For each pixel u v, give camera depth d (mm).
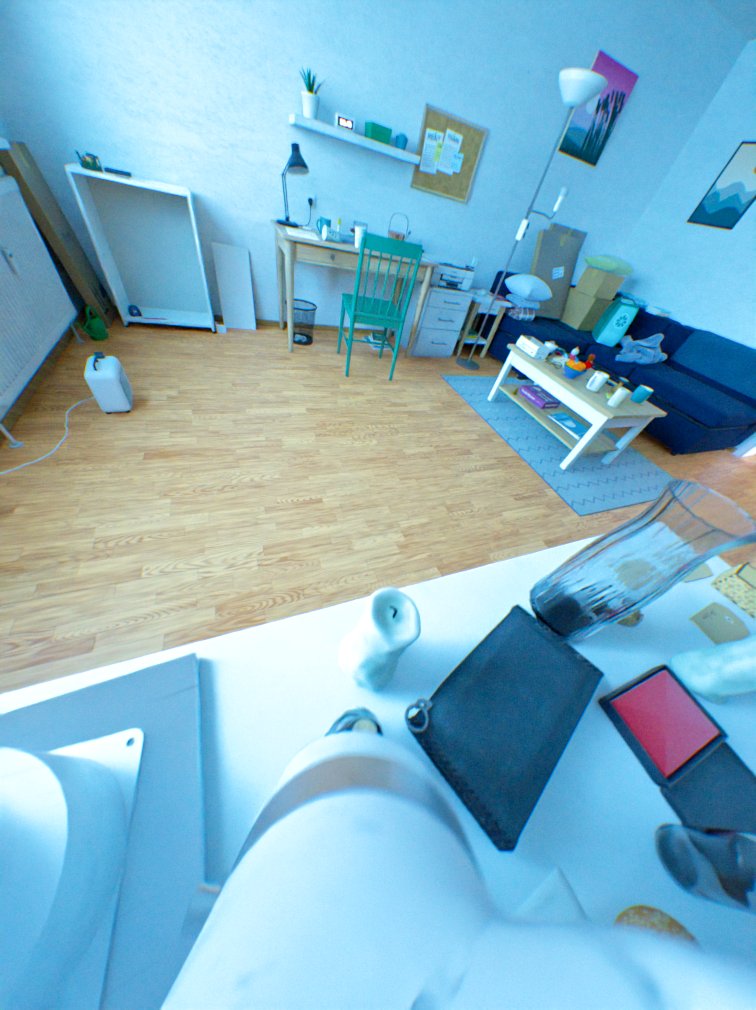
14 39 1503
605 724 307
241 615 1016
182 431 1581
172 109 1800
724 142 2670
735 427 2468
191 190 2051
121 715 231
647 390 1839
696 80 2557
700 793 279
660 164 2941
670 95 2571
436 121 2200
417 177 2389
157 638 923
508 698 277
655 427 2609
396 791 85
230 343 2391
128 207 1990
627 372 2745
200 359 2128
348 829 69
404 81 2023
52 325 1624
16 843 138
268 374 2170
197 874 188
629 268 2902
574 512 1760
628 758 290
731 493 2304
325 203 2326
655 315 3052
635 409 1845
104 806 177
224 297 2460
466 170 2461
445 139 2284
